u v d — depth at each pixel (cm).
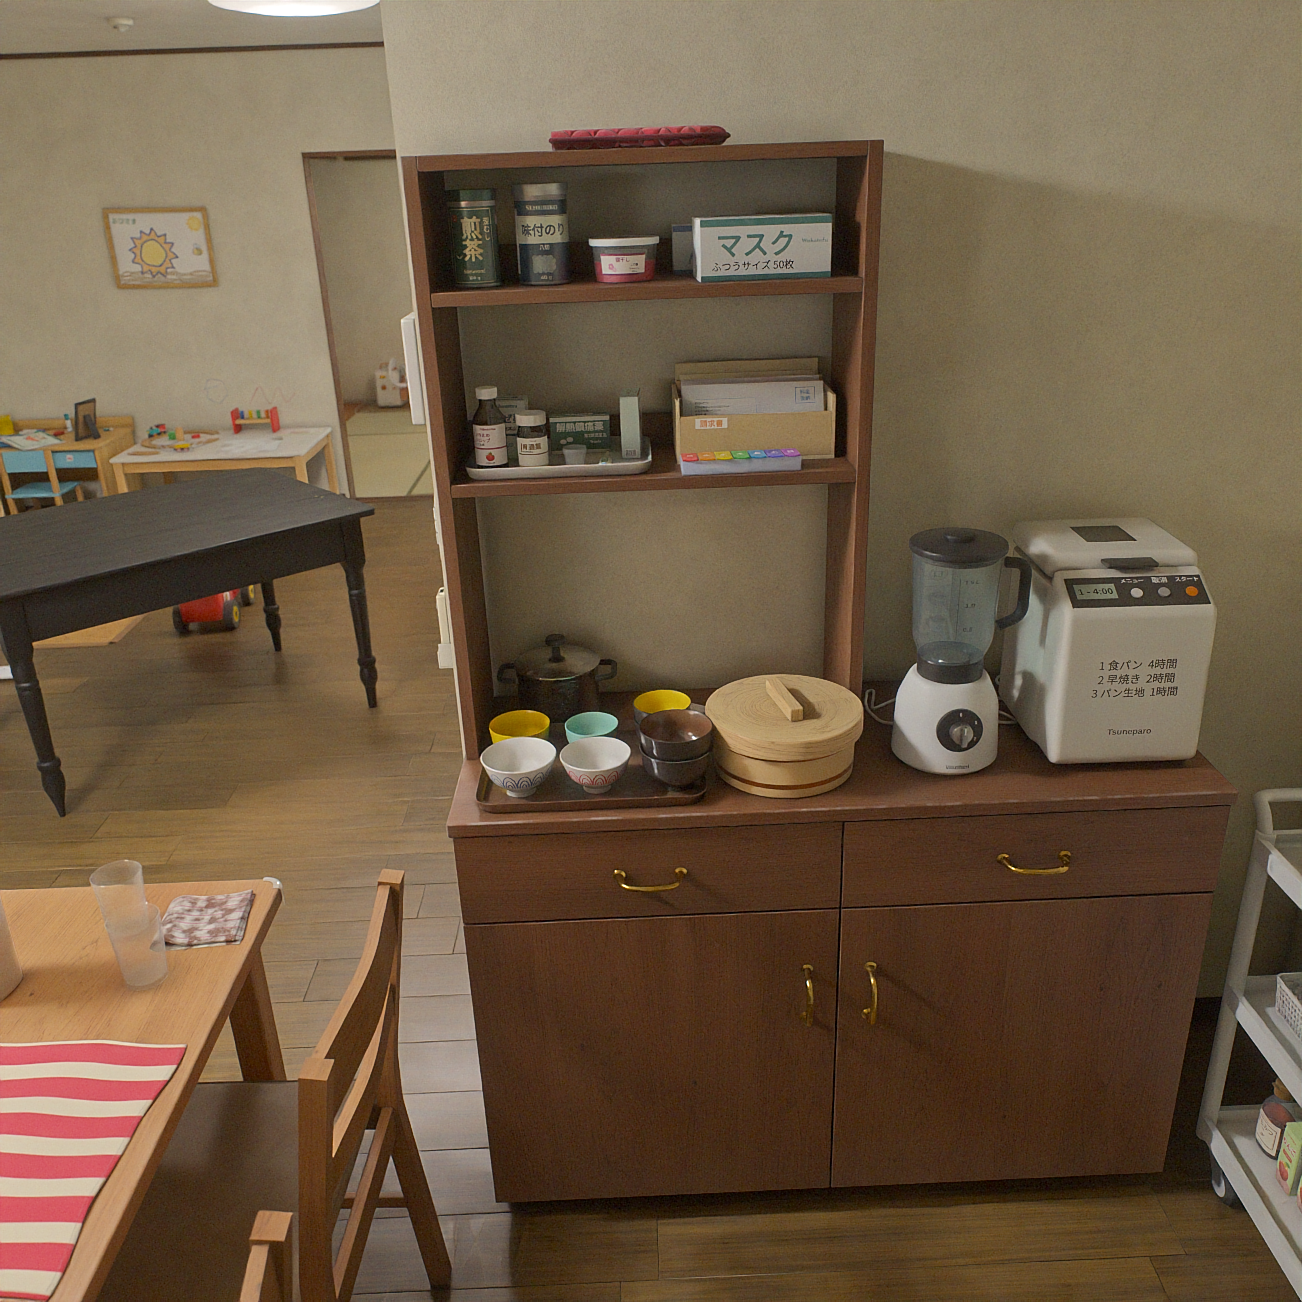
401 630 479.4
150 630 489.0
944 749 177.9
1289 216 185.4
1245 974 192.2
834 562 196.4
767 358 191.8
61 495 665.0
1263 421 198.4
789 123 178.0
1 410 645.2
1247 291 189.8
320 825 336.2
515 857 175.1
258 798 352.3
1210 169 182.3
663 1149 199.0
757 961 184.0
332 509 382.6
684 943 182.2
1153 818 175.6
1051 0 172.5
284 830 334.3
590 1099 194.2
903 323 190.2
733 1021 188.6
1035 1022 190.4
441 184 175.8
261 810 345.4
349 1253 155.6
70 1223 125.3
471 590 190.0
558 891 177.8
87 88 583.9
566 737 196.5
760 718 177.8
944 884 179.3
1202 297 190.0
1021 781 178.4
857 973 185.5
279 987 269.0
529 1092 193.2
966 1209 206.0
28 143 593.0
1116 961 186.0
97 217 607.6
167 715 409.7
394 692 421.7
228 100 587.9
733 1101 195.2
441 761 370.7
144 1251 152.1
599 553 204.3
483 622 203.0
